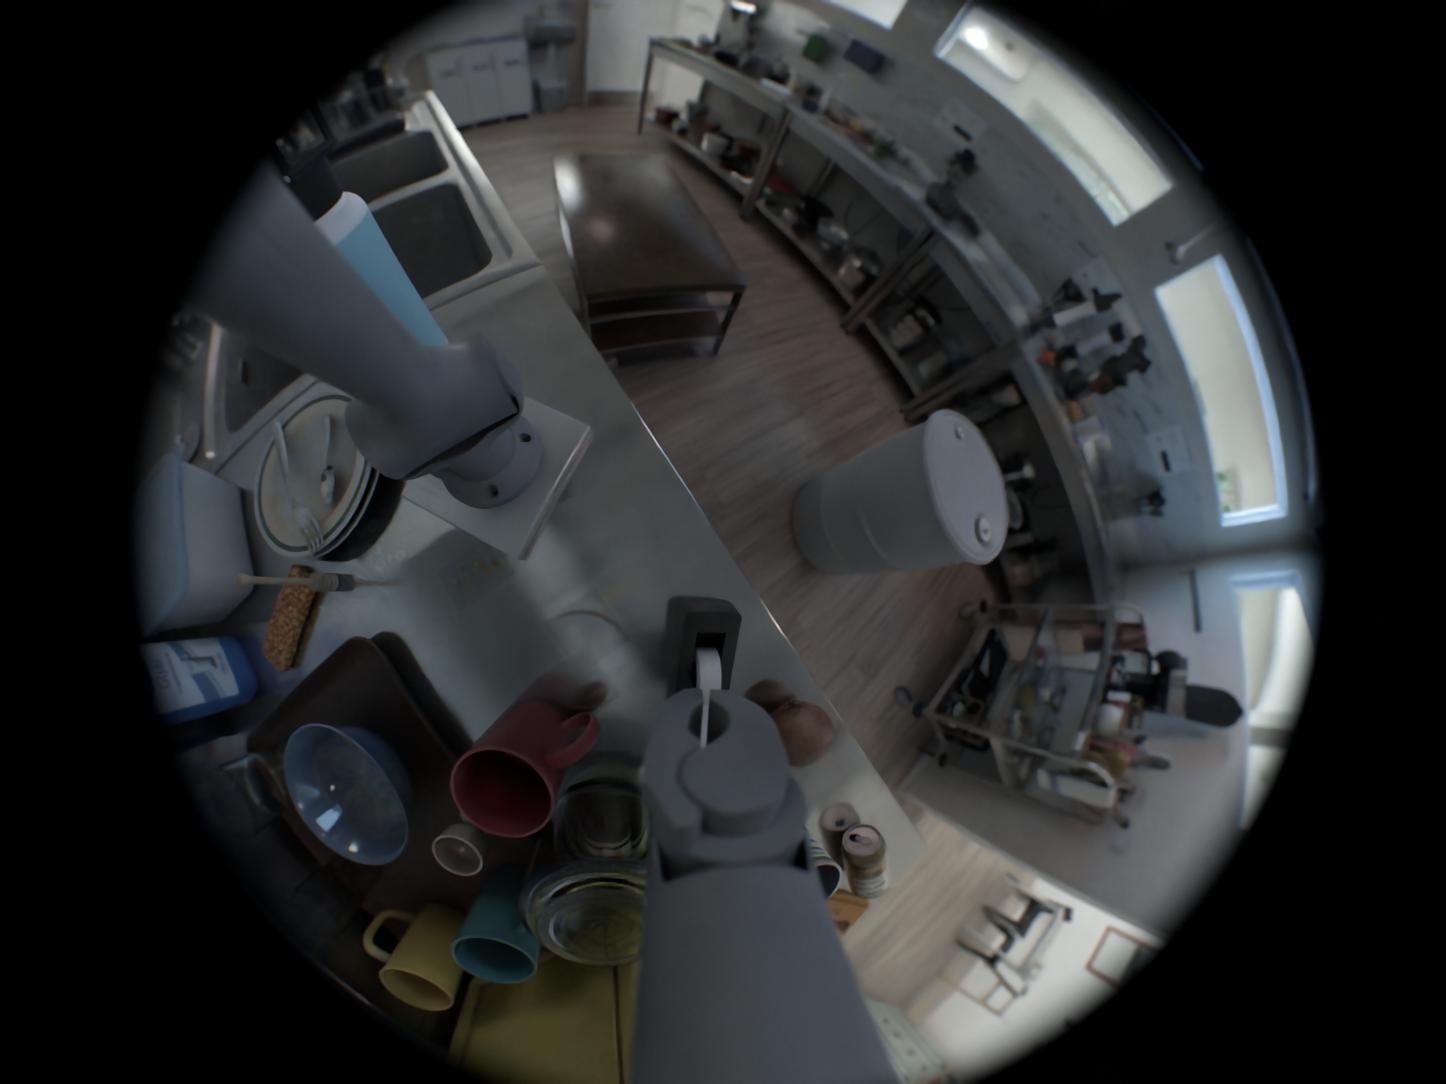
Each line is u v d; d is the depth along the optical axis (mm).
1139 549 1138
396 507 224
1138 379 820
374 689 186
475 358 140
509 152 1161
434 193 280
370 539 210
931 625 1557
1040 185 667
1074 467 1013
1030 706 926
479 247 382
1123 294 678
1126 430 993
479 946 113
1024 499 1806
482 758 186
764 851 75
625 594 291
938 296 1550
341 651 170
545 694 251
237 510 129
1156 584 977
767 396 1420
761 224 1705
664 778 96
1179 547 885
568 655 264
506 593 254
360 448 116
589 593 280
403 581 219
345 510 182
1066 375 1158
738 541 1257
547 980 130
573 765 245
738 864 70
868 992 1016
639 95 1540
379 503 217
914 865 1309
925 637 1528
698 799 87
